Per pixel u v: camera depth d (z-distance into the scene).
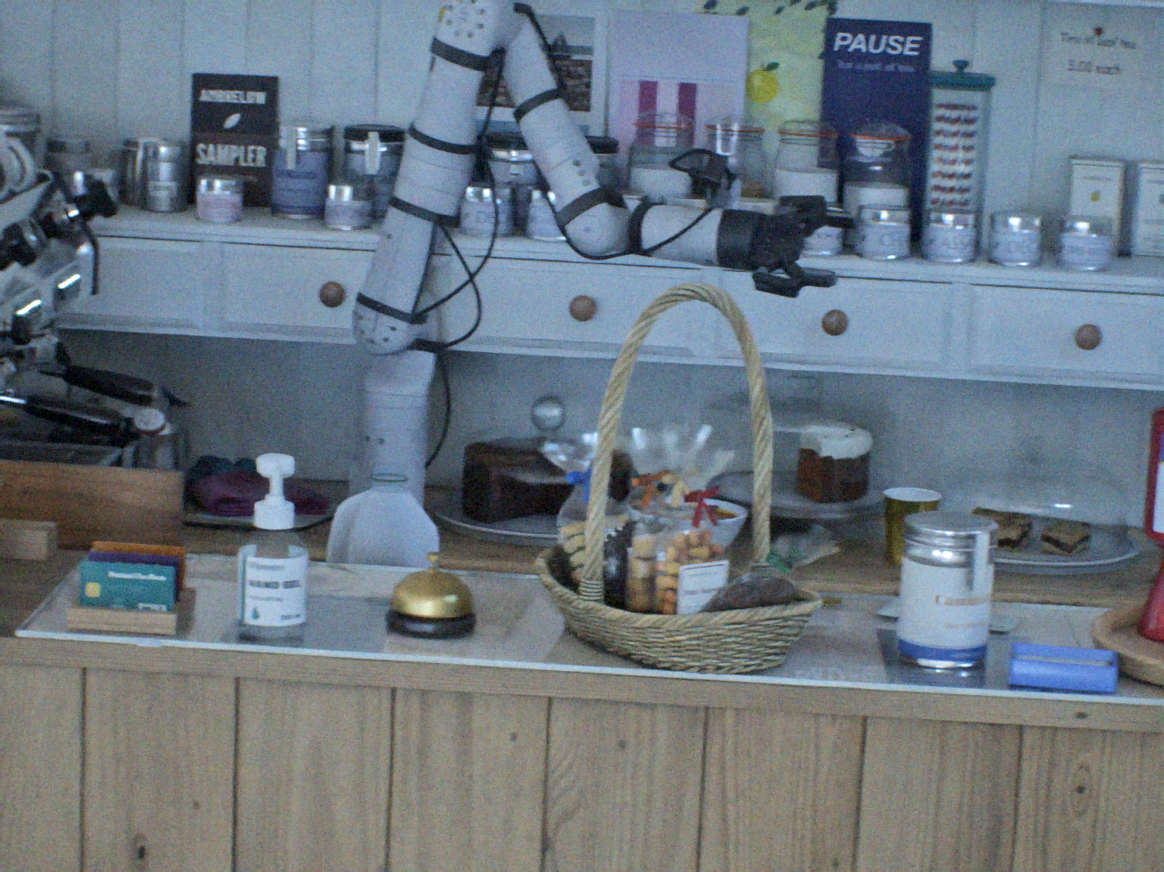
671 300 2.877
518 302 4.341
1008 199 4.554
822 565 4.293
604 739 2.883
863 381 4.613
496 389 4.642
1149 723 2.838
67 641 2.875
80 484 3.420
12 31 4.581
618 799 2.892
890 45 4.514
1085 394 4.601
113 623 2.894
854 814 2.884
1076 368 4.320
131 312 4.371
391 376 4.264
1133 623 3.072
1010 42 4.513
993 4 4.505
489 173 4.203
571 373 4.632
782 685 2.850
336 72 4.569
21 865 2.933
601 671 2.859
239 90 4.536
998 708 2.843
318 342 4.379
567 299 4.337
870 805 2.882
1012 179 4.549
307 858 2.917
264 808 2.911
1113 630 3.041
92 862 2.929
